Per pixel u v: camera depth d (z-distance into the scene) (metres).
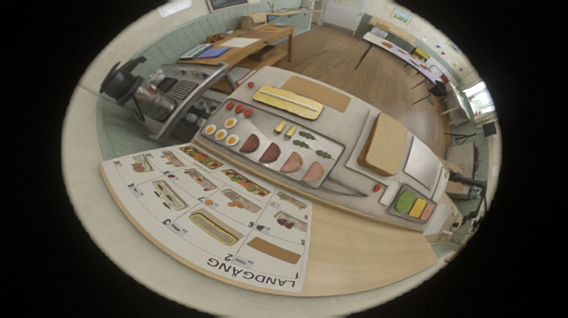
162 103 0.365
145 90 0.253
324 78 1.451
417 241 0.212
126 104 0.218
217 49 0.675
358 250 0.178
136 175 0.146
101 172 0.080
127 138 0.282
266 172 0.376
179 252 0.077
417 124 1.353
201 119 0.746
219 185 0.258
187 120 0.771
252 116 0.402
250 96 0.418
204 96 0.828
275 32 0.733
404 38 0.878
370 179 0.369
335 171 0.375
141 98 0.256
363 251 0.175
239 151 0.384
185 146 0.338
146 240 0.067
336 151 0.383
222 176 0.295
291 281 0.085
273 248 0.151
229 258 0.105
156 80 0.456
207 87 0.485
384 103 1.398
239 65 1.250
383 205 0.351
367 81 1.462
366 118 0.404
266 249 0.145
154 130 0.445
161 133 0.354
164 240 0.082
